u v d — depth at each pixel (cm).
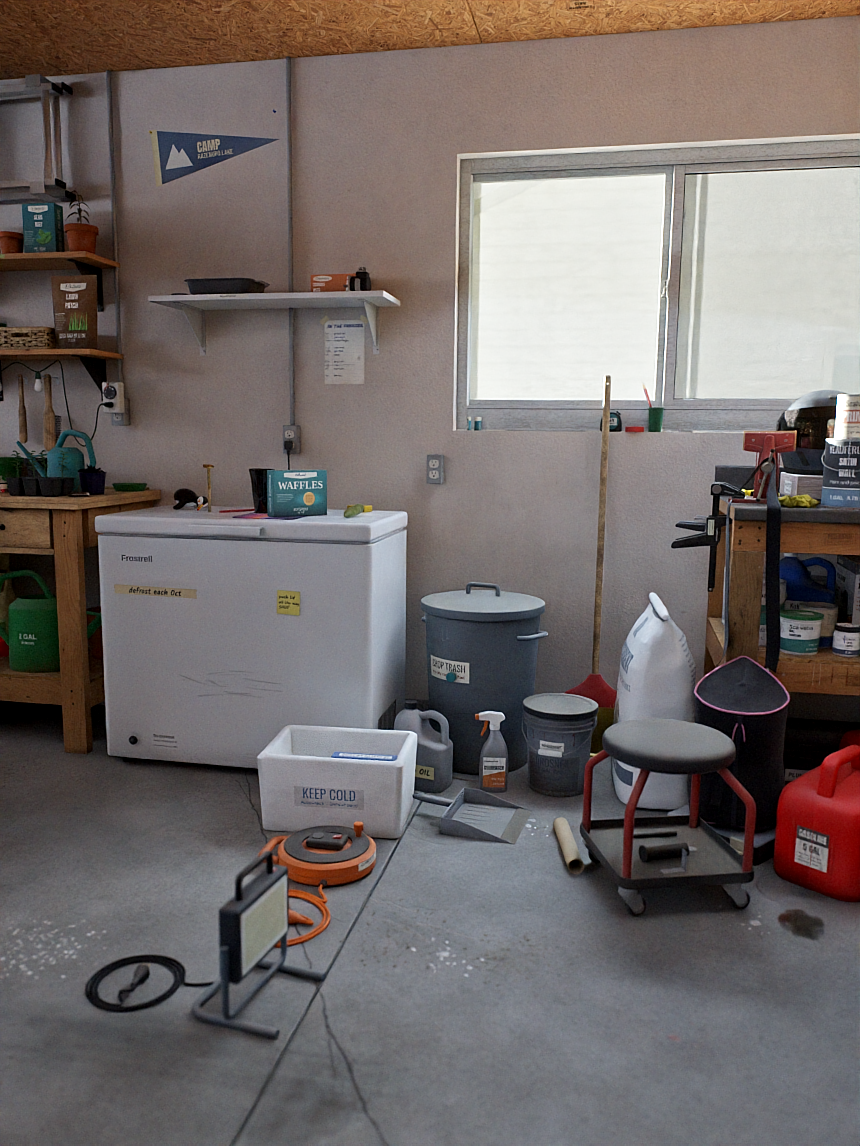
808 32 297.2
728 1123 154.5
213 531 293.3
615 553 334.3
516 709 310.3
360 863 236.1
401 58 324.0
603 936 212.0
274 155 338.1
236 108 338.4
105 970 195.7
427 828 269.3
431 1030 177.8
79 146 352.8
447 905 225.2
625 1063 169.0
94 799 287.9
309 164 336.0
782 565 296.8
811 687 267.9
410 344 338.2
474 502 342.0
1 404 375.7
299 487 306.2
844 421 259.9
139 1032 176.3
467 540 344.7
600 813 281.3
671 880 218.1
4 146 359.0
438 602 310.5
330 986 191.7
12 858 247.6
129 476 368.9
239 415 355.7
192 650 305.2
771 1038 176.5
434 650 312.0
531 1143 149.7
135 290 356.8
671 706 276.7
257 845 257.0
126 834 263.1
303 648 297.0
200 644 304.3
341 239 337.7
